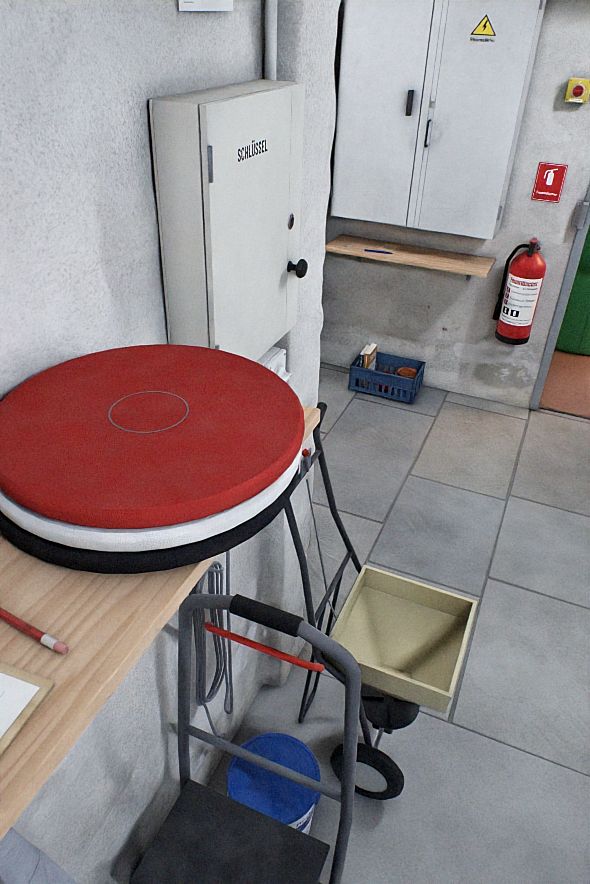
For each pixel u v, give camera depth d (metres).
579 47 2.591
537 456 3.098
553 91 2.704
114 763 1.237
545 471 3.000
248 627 1.771
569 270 3.027
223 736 1.324
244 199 0.953
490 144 2.712
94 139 0.763
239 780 1.576
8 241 0.681
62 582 0.573
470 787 1.778
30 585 0.568
